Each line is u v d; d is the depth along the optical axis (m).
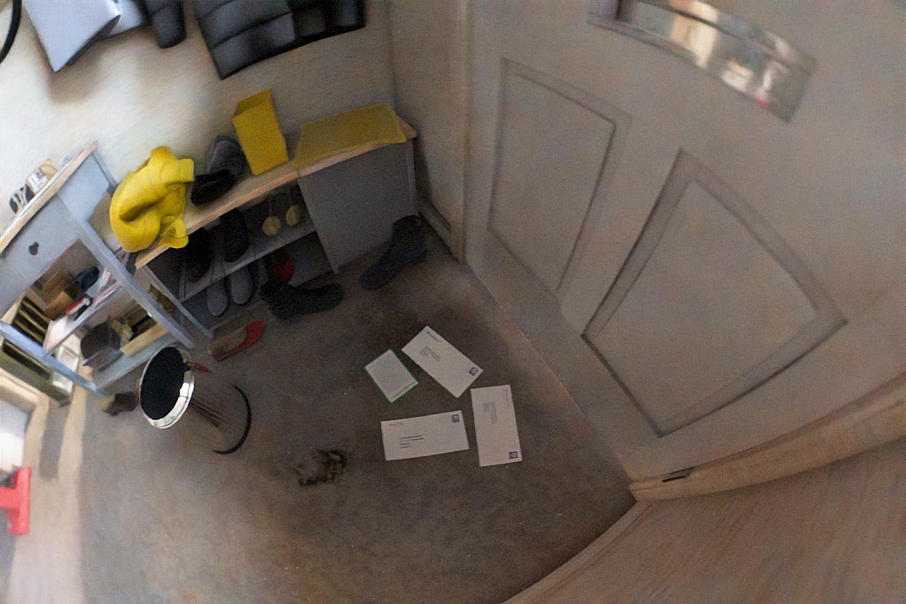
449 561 0.578
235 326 0.952
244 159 0.675
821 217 0.156
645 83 0.290
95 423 0.607
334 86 0.864
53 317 0.450
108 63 0.296
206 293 0.980
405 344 0.938
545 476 0.712
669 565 0.297
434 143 0.921
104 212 0.562
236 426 0.691
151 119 0.523
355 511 0.646
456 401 0.839
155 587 0.330
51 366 0.408
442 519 0.648
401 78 0.901
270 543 0.552
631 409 0.598
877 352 0.108
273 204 0.979
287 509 0.623
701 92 0.230
